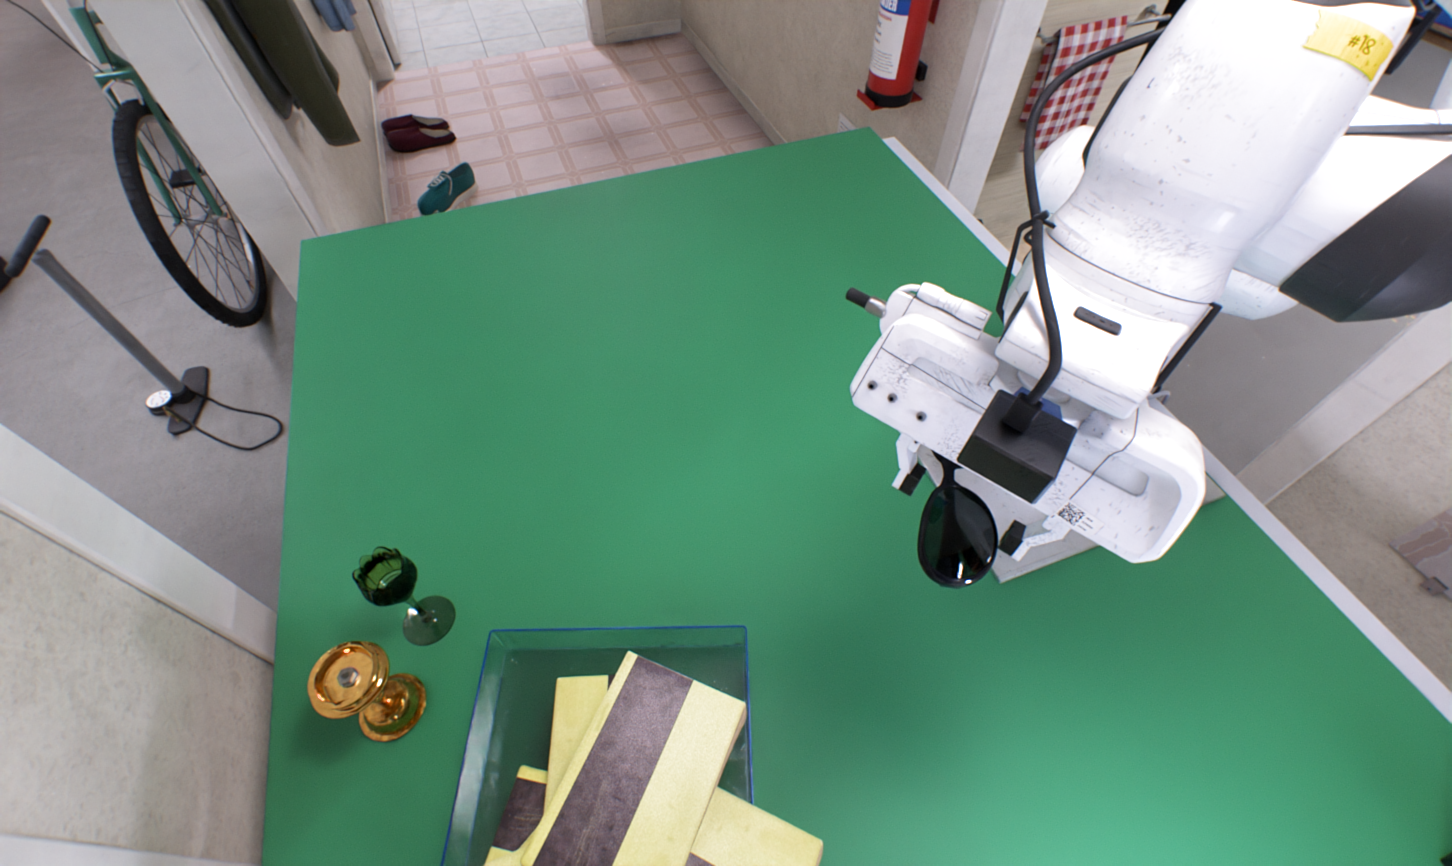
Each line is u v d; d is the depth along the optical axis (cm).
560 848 46.5
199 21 117.6
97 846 48.8
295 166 151.9
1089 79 182.7
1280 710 65.8
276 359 205.9
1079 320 30.0
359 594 73.5
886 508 80.2
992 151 178.4
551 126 293.9
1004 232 231.7
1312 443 110.6
